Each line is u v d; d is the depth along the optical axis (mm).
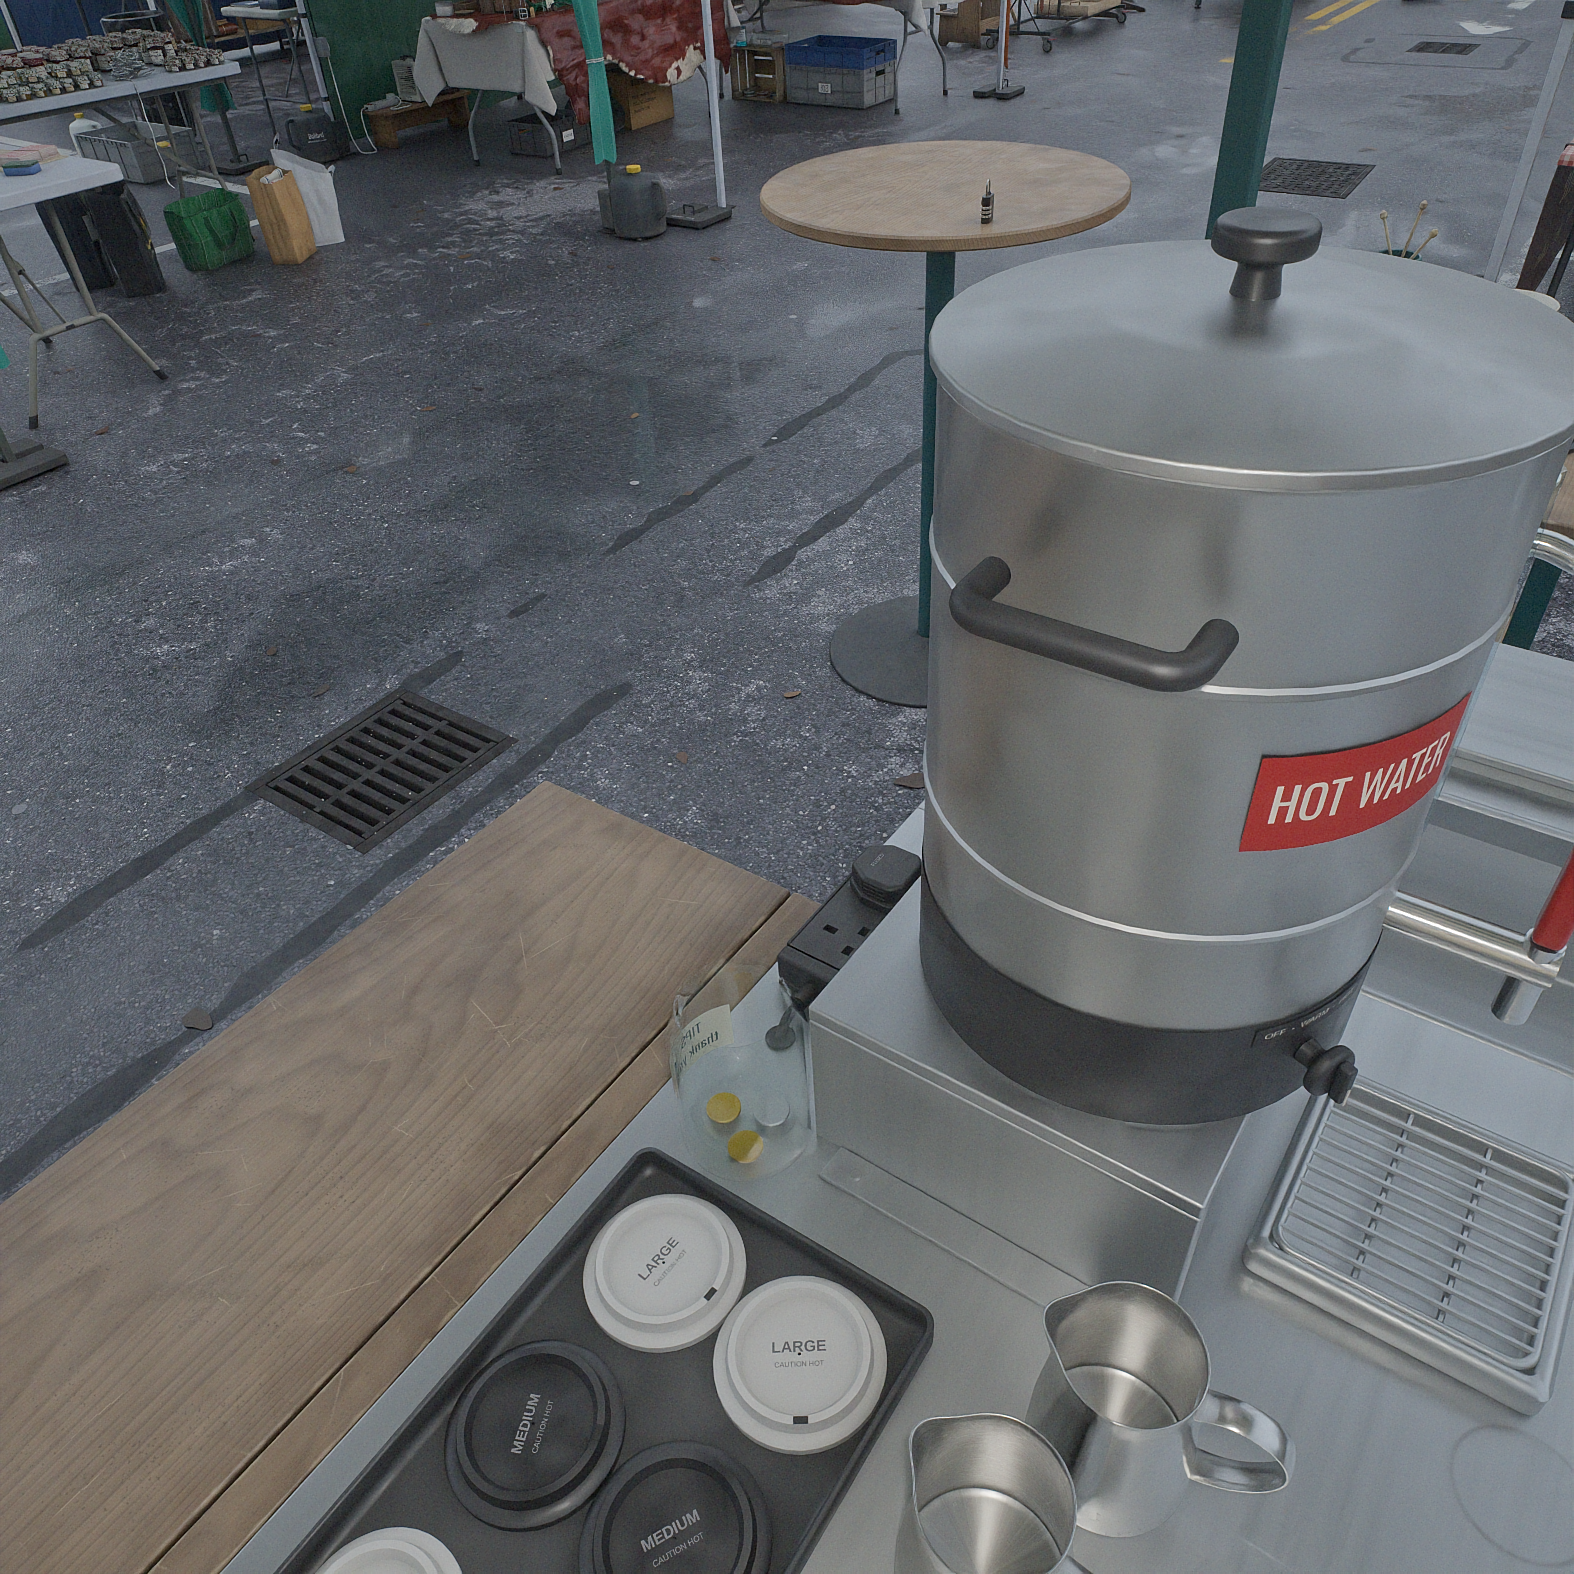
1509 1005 583
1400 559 417
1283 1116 783
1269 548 413
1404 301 466
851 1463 613
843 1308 679
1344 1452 627
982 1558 595
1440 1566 586
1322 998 589
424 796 2536
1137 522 424
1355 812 497
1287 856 506
